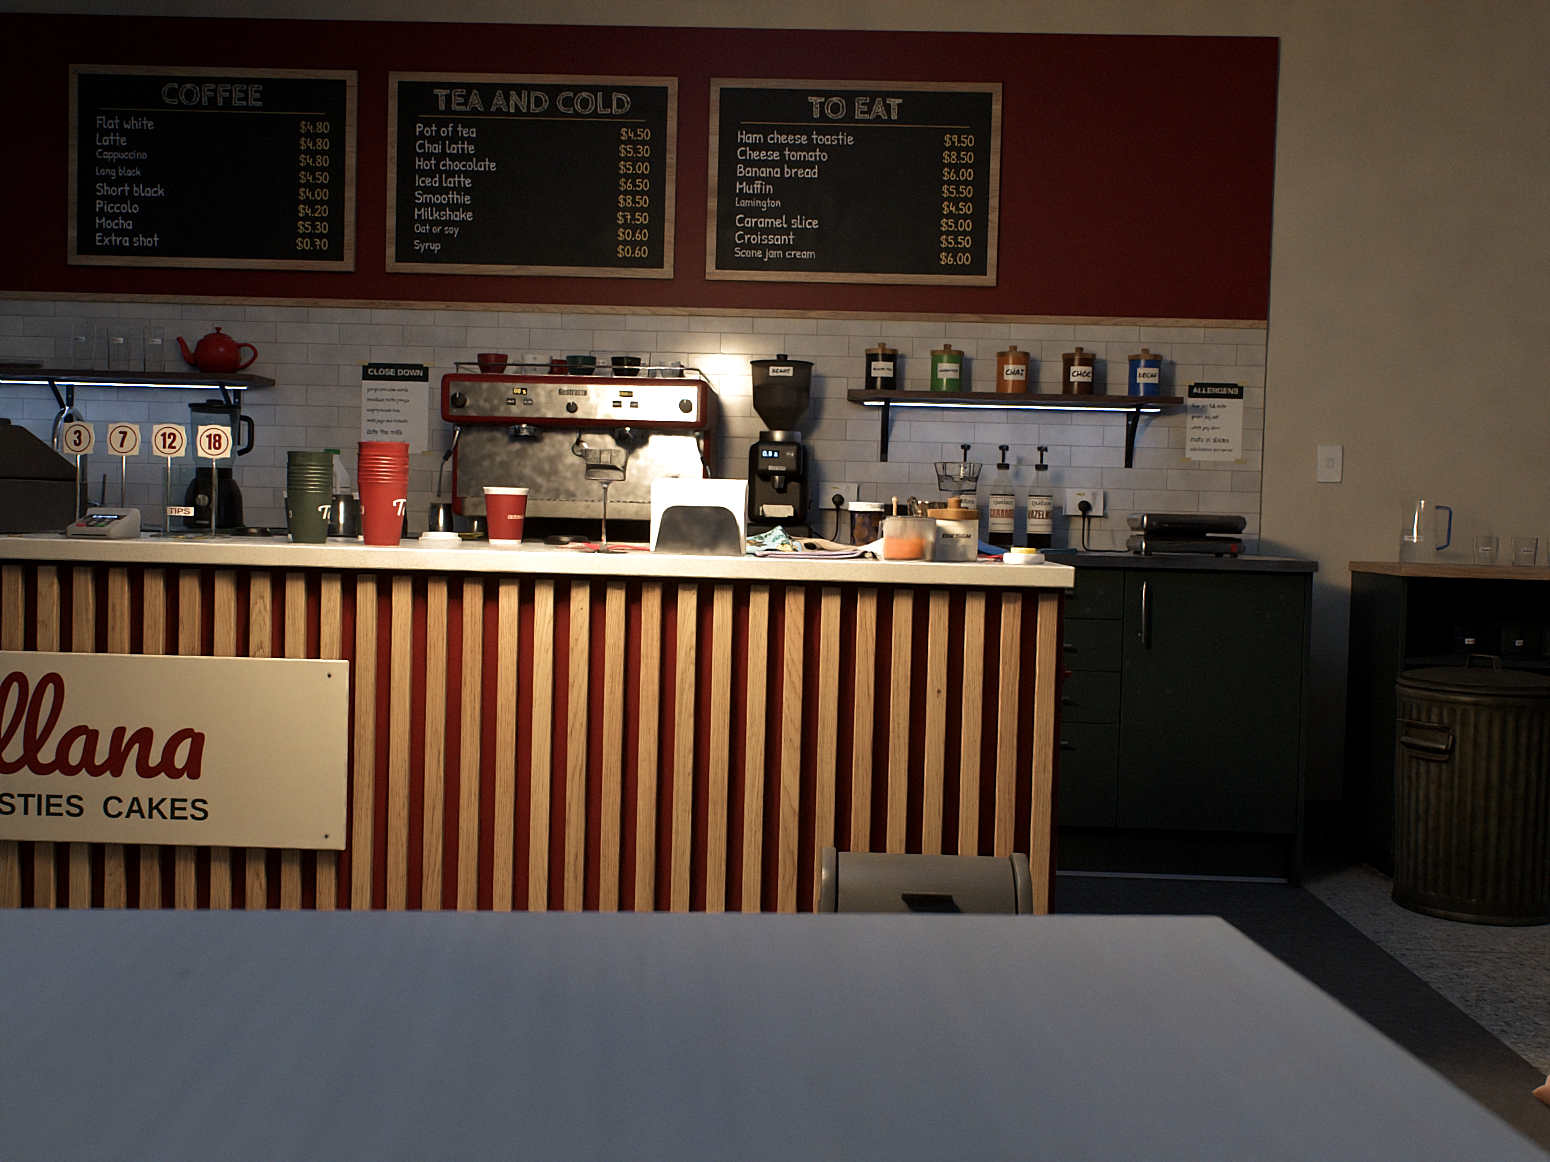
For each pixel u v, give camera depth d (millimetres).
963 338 5063
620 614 2717
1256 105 5008
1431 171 5016
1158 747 4522
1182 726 4518
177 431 3037
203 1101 701
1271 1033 833
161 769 2736
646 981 893
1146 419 5055
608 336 5094
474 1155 650
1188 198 5024
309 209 5078
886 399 4935
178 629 2760
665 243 5051
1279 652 4503
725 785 2722
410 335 5112
